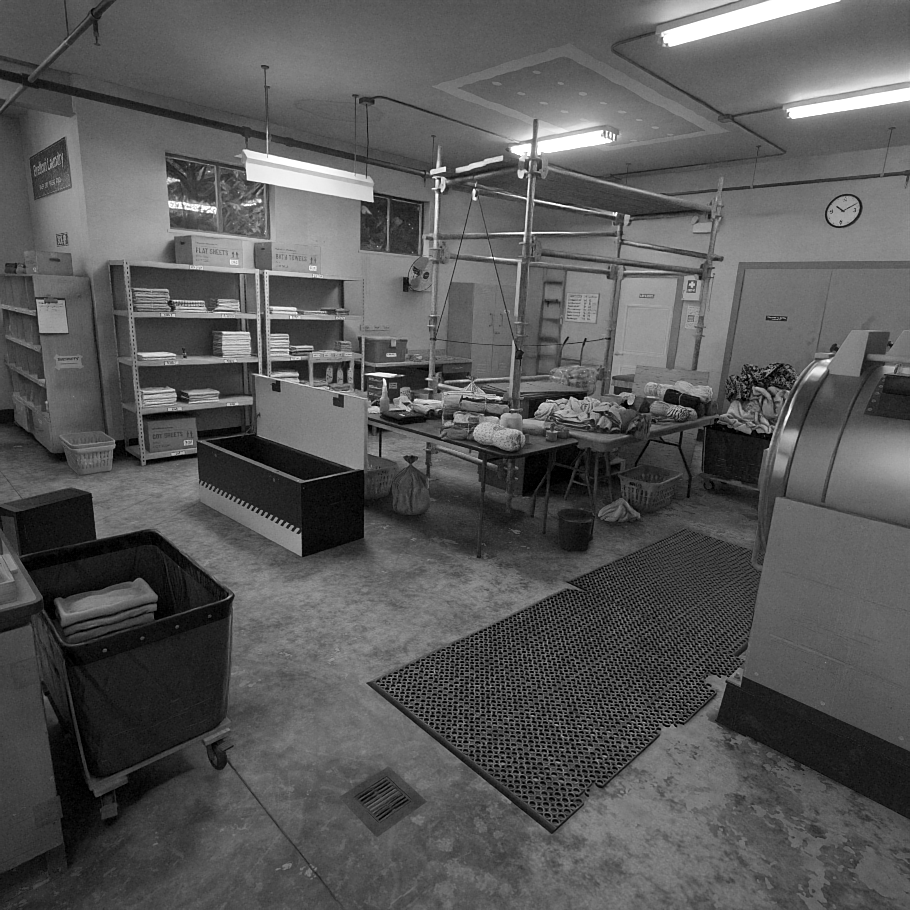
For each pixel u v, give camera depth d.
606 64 4.298
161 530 4.156
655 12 3.516
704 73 4.381
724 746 2.348
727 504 5.314
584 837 1.916
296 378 6.610
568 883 1.761
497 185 5.089
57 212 5.947
